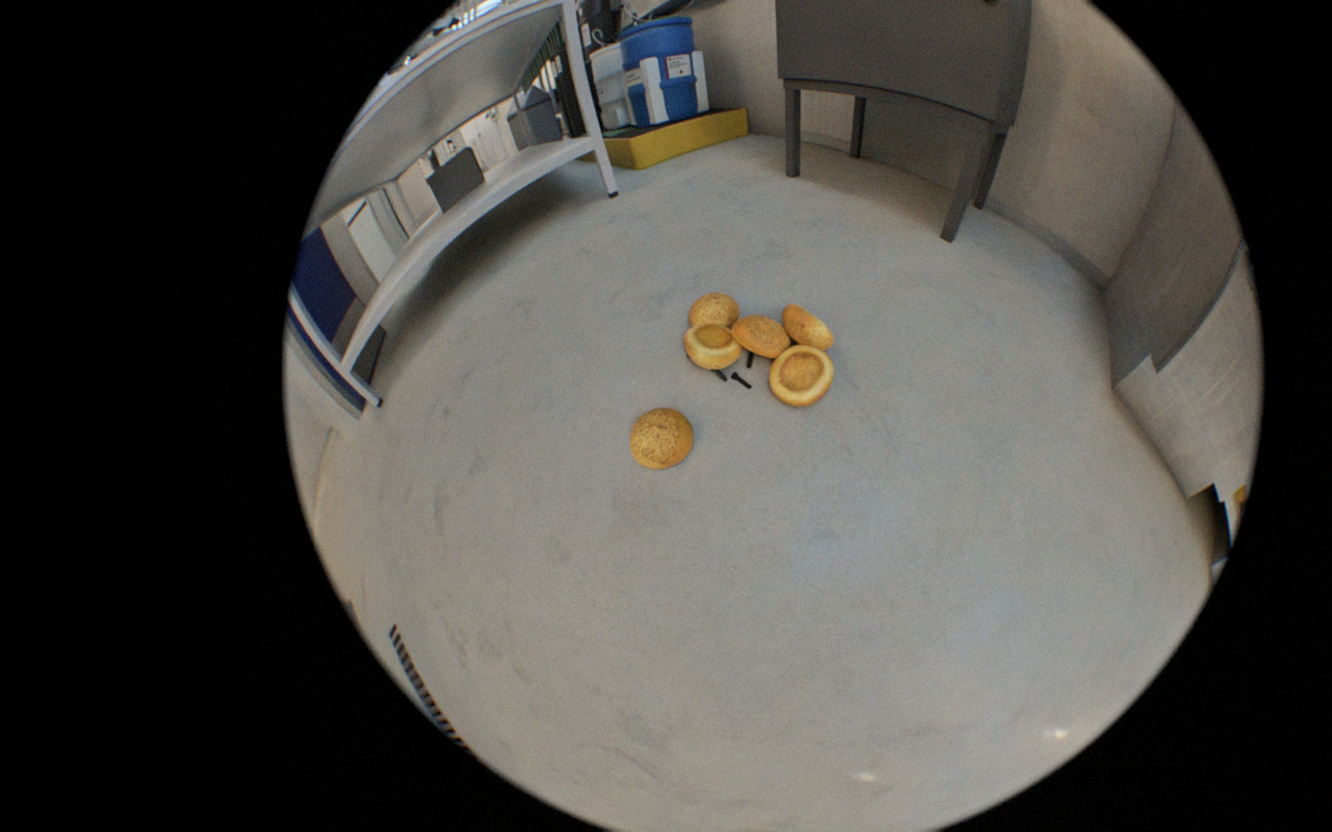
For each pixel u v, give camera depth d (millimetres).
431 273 779
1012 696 115
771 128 1063
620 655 191
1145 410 266
